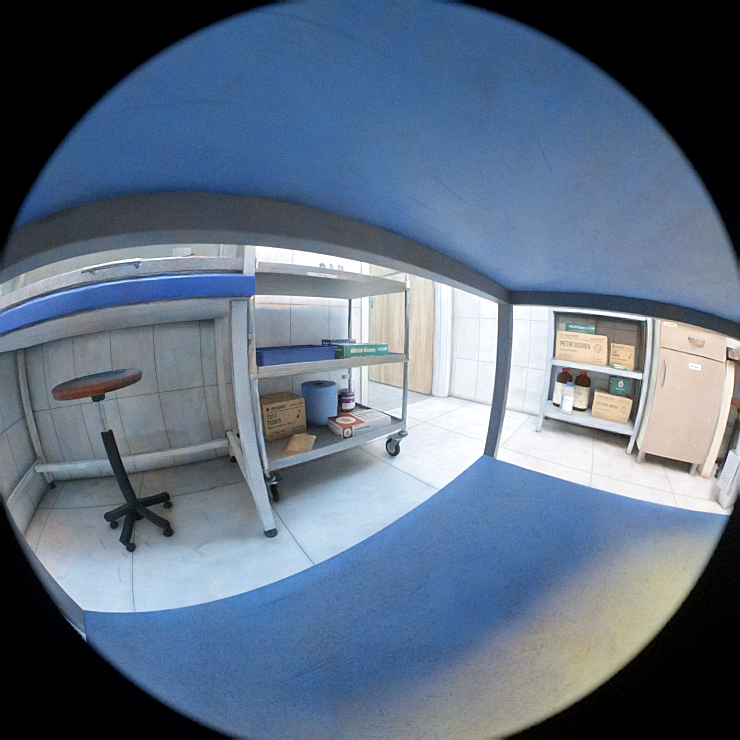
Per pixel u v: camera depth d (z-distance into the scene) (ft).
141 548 1.328
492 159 0.390
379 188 0.623
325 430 3.673
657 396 2.124
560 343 4.273
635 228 0.366
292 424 3.404
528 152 0.313
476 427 5.258
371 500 2.914
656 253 0.404
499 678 0.301
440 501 1.805
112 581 0.697
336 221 0.818
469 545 1.282
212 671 0.280
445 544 1.326
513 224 0.742
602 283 1.108
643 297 0.995
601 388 4.191
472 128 0.294
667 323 1.807
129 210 0.338
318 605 0.870
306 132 0.338
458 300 7.326
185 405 3.217
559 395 4.710
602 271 0.905
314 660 0.520
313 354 3.113
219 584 1.343
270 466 2.523
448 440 4.668
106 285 0.860
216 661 0.352
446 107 0.245
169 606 0.861
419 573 1.104
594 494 1.416
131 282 0.995
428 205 0.719
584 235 0.615
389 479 3.403
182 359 3.108
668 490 1.368
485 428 5.167
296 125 0.308
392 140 0.382
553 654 0.299
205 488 2.750
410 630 0.713
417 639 0.653
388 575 1.105
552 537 1.142
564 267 1.072
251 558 1.771
